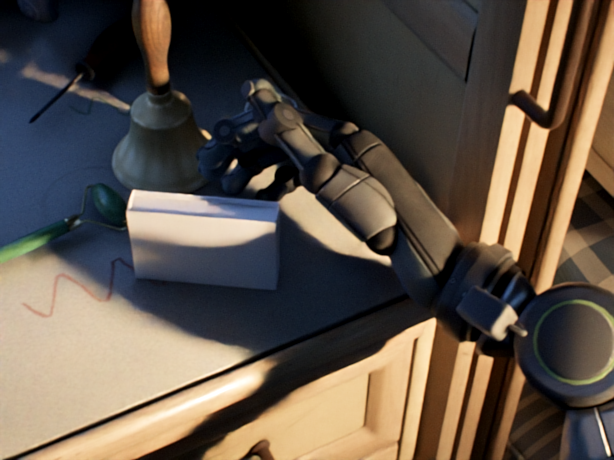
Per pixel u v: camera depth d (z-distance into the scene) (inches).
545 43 25.50
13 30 36.78
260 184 31.75
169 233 27.67
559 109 24.61
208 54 36.06
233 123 27.63
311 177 25.89
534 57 25.41
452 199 30.22
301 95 38.47
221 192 31.48
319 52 35.81
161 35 28.61
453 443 38.28
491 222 29.28
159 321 28.09
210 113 33.95
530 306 24.59
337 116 36.24
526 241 31.54
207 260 28.28
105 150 32.65
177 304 28.50
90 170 32.02
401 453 35.89
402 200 25.95
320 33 35.23
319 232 30.43
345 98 35.17
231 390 26.84
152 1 27.97
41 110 33.08
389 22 30.73
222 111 34.03
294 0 36.22
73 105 34.09
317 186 25.95
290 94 34.74
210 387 26.66
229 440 30.61
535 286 31.95
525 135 27.58
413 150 32.06
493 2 25.14
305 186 26.15
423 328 30.00
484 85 26.68
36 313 28.19
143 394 26.48
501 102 26.30
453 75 28.53
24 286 28.83
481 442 38.98
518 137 27.25
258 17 39.68
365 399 32.89
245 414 29.49
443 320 25.96
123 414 26.30
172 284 28.98
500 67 25.81
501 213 29.22
